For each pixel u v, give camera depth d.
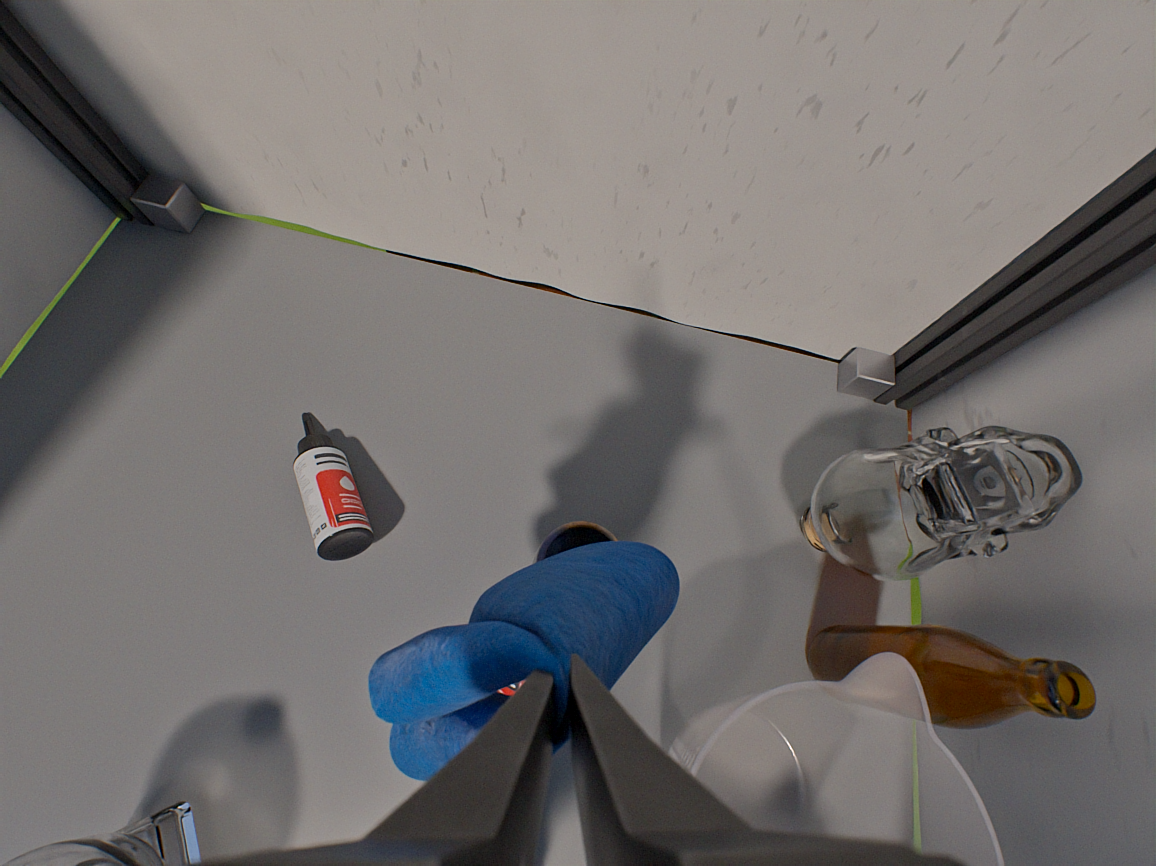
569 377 0.483
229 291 0.483
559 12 0.286
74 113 0.411
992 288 0.376
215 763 0.347
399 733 0.185
